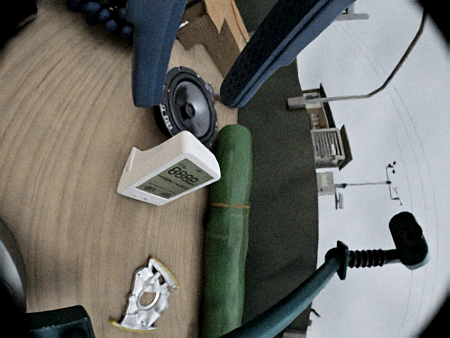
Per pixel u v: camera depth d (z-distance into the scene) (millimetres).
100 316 116
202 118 298
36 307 50
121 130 192
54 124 107
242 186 359
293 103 524
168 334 208
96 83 149
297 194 440
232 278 300
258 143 565
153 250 228
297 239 395
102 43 143
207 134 295
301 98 515
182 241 298
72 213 125
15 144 68
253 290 391
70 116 124
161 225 253
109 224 167
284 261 388
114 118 181
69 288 97
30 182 84
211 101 309
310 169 446
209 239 335
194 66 364
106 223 163
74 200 129
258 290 385
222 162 371
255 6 521
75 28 99
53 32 75
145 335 164
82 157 141
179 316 249
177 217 293
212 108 313
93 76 143
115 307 141
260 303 365
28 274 60
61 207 114
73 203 127
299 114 526
